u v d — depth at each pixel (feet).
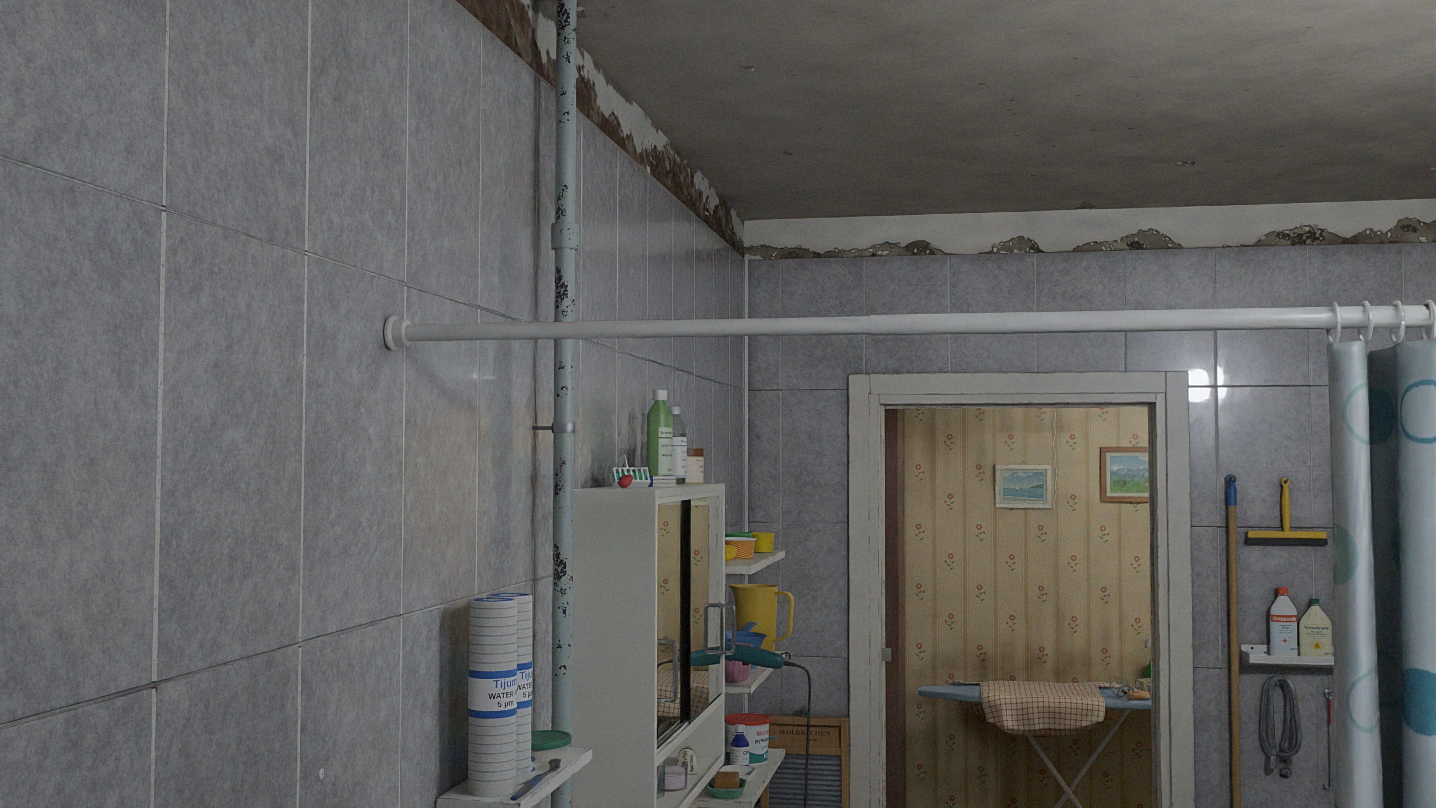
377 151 5.164
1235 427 12.766
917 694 19.792
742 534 11.792
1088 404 13.294
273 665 4.371
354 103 4.974
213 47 4.043
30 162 3.251
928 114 9.523
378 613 5.146
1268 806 12.565
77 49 3.426
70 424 3.391
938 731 19.714
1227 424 12.781
